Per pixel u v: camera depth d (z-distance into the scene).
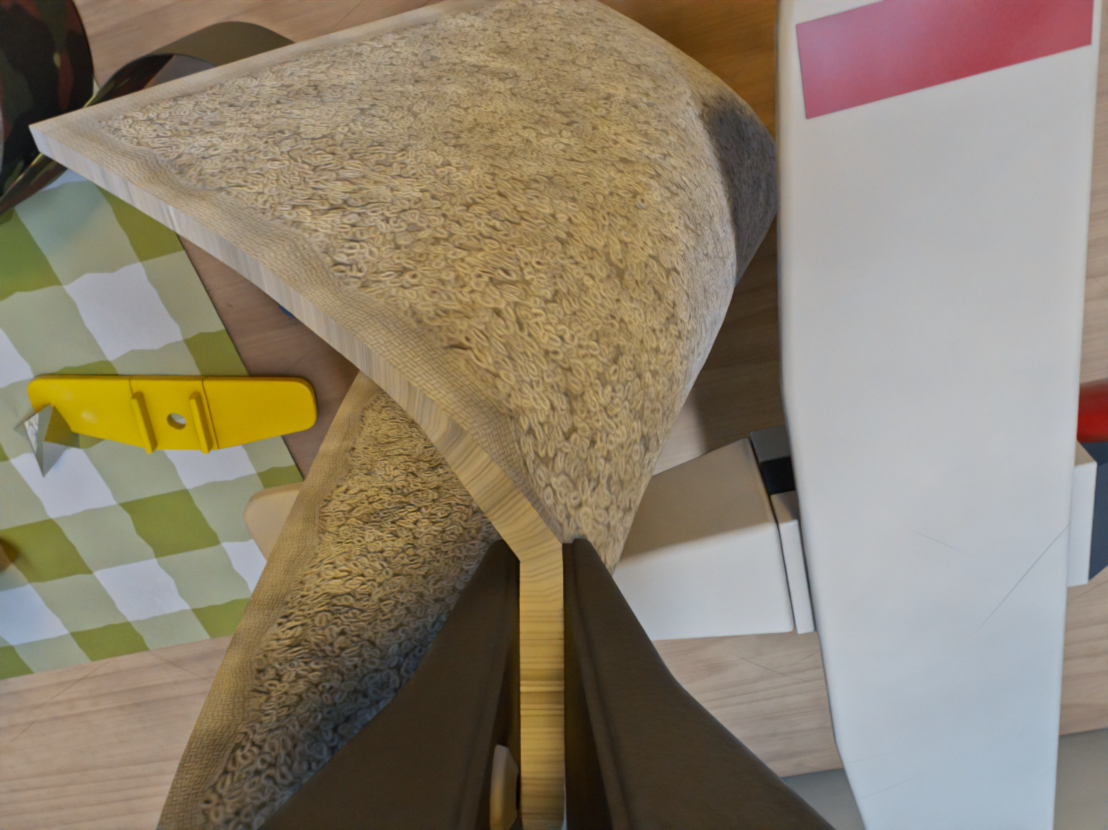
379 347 0.089
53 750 0.404
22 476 0.318
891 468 0.161
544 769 0.081
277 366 0.293
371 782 0.052
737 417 0.302
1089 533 0.175
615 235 0.124
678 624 0.192
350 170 0.120
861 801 0.215
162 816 0.101
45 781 0.417
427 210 0.112
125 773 0.413
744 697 0.379
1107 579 0.339
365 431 0.179
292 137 0.129
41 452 0.299
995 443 0.157
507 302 0.101
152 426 0.300
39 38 0.216
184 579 0.344
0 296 0.279
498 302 0.100
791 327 0.146
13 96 0.207
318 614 0.128
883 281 0.141
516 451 0.087
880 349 0.147
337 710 0.109
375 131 0.131
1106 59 0.238
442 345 0.091
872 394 0.152
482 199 0.117
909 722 0.198
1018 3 0.119
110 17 0.236
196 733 0.111
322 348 0.289
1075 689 0.373
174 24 0.237
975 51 0.122
